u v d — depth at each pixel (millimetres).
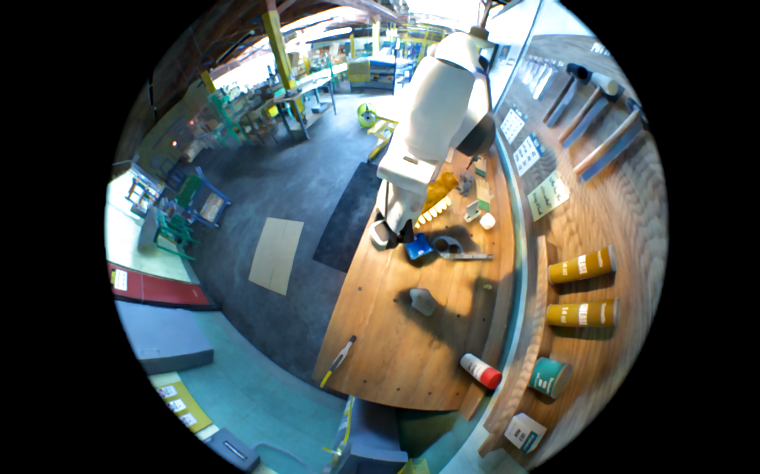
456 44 149
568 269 185
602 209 122
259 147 2279
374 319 478
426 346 437
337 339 437
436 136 156
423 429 345
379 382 369
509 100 613
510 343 332
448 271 558
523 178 525
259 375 613
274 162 2031
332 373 373
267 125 1761
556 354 135
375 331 460
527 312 321
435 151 169
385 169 159
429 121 142
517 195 584
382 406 489
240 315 1059
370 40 5974
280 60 1056
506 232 584
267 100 1535
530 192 467
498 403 184
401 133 170
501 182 708
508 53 466
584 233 182
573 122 162
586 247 169
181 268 858
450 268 563
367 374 383
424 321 478
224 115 1397
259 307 1148
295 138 2310
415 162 166
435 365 401
